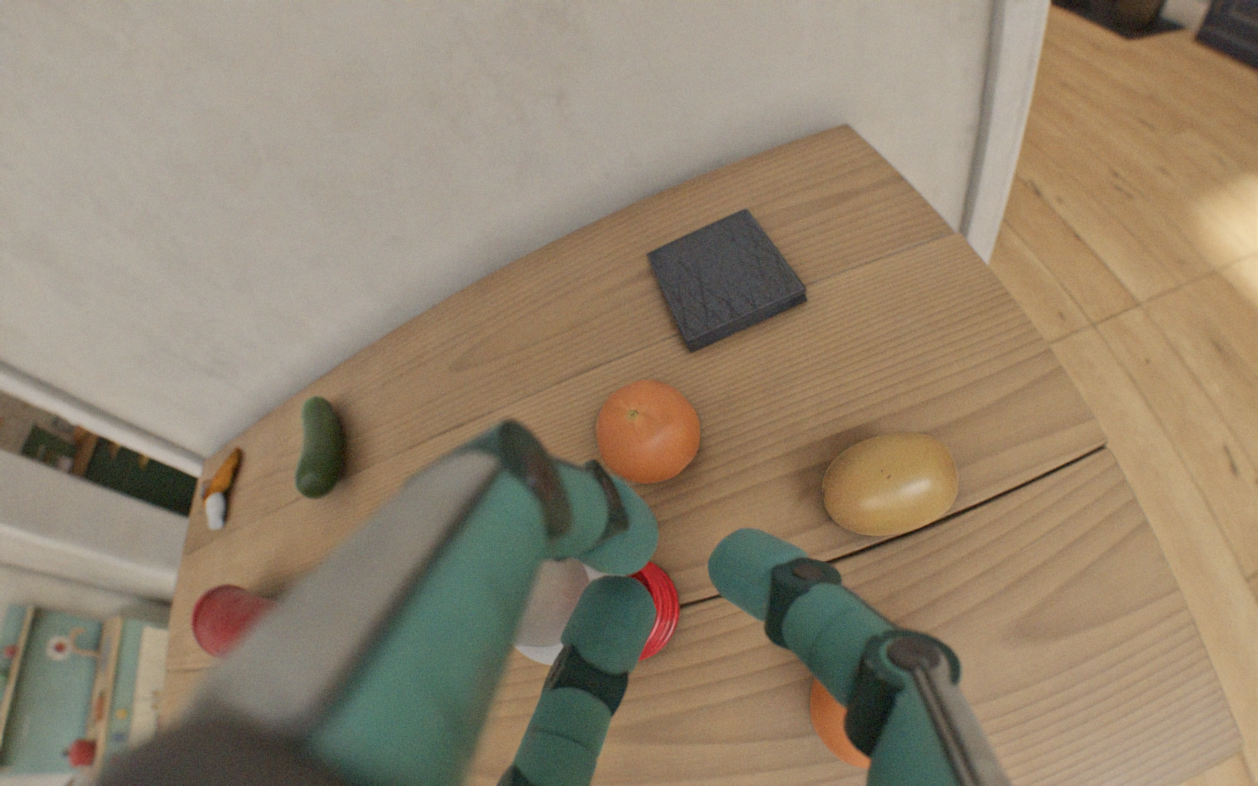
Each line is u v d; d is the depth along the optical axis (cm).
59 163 22.2
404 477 38.9
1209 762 10.5
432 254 45.7
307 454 38.5
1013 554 19.6
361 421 45.5
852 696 7.0
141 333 40.8
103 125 22.0
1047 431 21.2
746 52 33.2
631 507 10.1
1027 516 20.0
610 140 39.1
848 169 35.4
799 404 28.2
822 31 31.7
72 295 32.6
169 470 133.6
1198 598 54.1
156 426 55.4
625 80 34.2
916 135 41.7
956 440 23.4
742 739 21.0
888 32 31.6
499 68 31.2
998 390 23.4
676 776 21.1
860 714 6.6
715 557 11.8
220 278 39.4
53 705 85.4
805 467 26.4
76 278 31.3
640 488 29.9
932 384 25.3
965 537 21.1
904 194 32.1
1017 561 19.3
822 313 30.4
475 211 42.6
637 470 26.3
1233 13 80.8
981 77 35.2
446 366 43.3
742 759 20.5
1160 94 99.5
